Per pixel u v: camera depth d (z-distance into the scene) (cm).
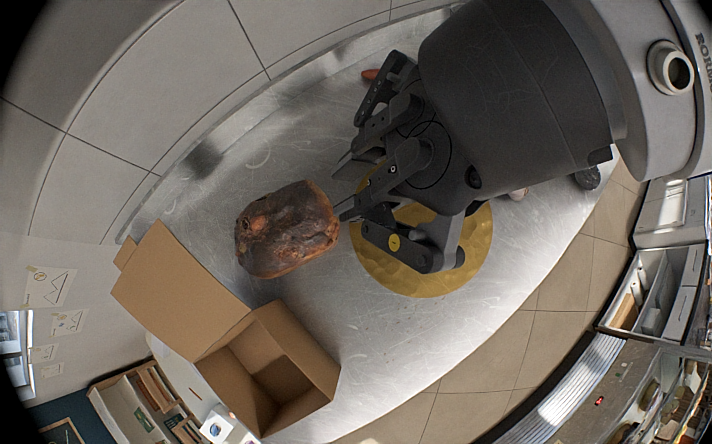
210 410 67.4
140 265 20.2
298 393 35.4
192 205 40.3
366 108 14.0
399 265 38.9
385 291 38.6
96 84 11.8
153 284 21.4
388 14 37.6
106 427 42.4
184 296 23.4
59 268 18.8
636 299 107.5
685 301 46.6
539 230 40.3
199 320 24.8
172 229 39.5
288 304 38.1
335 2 28.7
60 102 7.9
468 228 39.8
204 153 37.9
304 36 32.4
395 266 38.8
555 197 41.4
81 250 24.0
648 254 106.2
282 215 30.8
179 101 26.0
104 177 22.2
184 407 108.8
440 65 5.7
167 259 21.6
